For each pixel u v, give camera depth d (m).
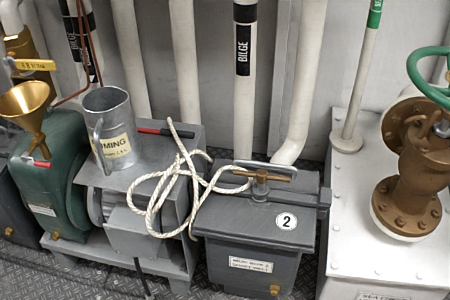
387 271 0.940
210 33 1.307
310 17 0.876
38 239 1.297
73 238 1.108
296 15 1.197
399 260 0.960
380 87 1.313
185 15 0.943
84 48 0.913
